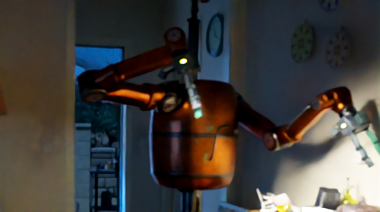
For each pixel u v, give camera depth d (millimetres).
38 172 2903
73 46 2886
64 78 2899
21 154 2877
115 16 4740
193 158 2088
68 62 2886
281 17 2689
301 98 2505
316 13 2373
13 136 2861
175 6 4488
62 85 2899
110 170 6526
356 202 1994
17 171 2878
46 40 2864
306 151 2465
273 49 2776
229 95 2144
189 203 2257
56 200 2935
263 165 2898
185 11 4222
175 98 2045
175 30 1664
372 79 2000
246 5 3099
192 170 2098
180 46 1645
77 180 9402
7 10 2809
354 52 2106
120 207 4936
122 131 4879
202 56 3841
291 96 2597
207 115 2076
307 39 2408
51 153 2903
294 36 2521
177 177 2125
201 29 3852
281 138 2042
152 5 4807
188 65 1601
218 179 2141
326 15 2296
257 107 2967
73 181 2937
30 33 2843
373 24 1991
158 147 2176
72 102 2906
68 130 2911
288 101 2626
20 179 2885
